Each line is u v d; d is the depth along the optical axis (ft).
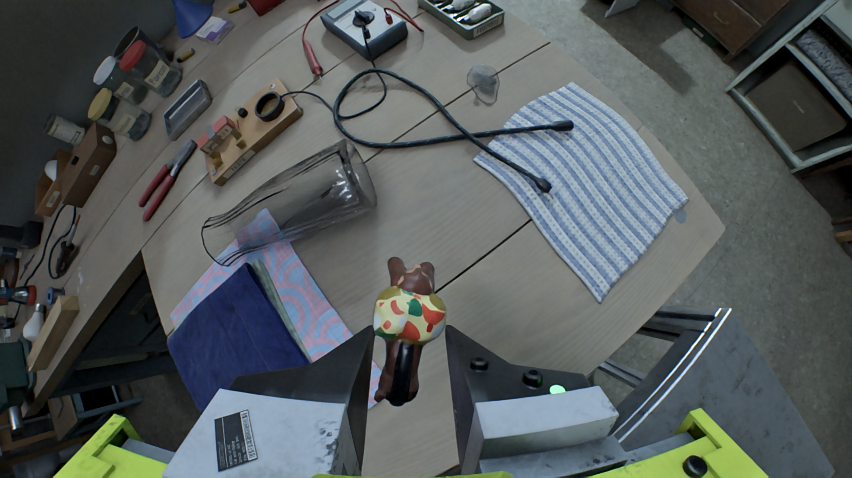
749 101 3.271
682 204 0.870
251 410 0.191
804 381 2.462
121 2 1.295
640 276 0.867
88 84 1.532
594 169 0.961
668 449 0.179
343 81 1.212
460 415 0.272
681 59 3.833
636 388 0.887
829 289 2.607
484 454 0.187
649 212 0.891
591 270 0.899
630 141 0.954
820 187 2.912
